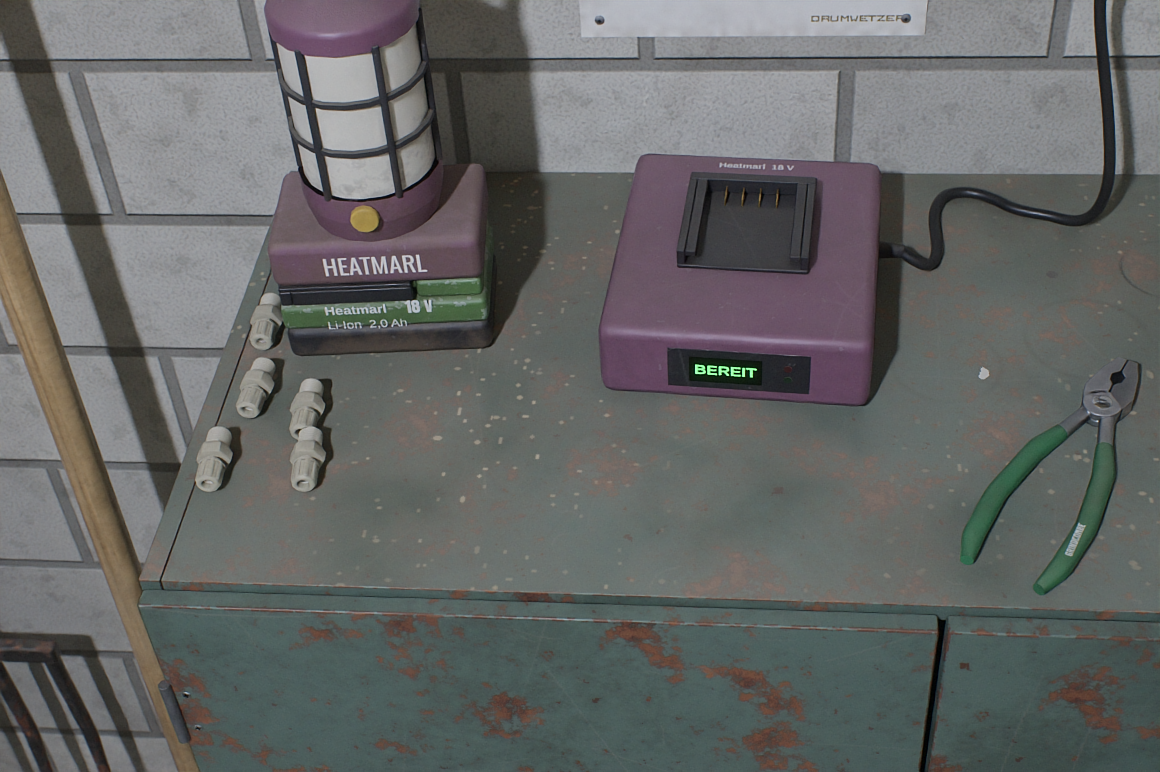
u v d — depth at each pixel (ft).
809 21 3.282
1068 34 3.256
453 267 3.021
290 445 3.010
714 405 3.019
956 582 2.681
